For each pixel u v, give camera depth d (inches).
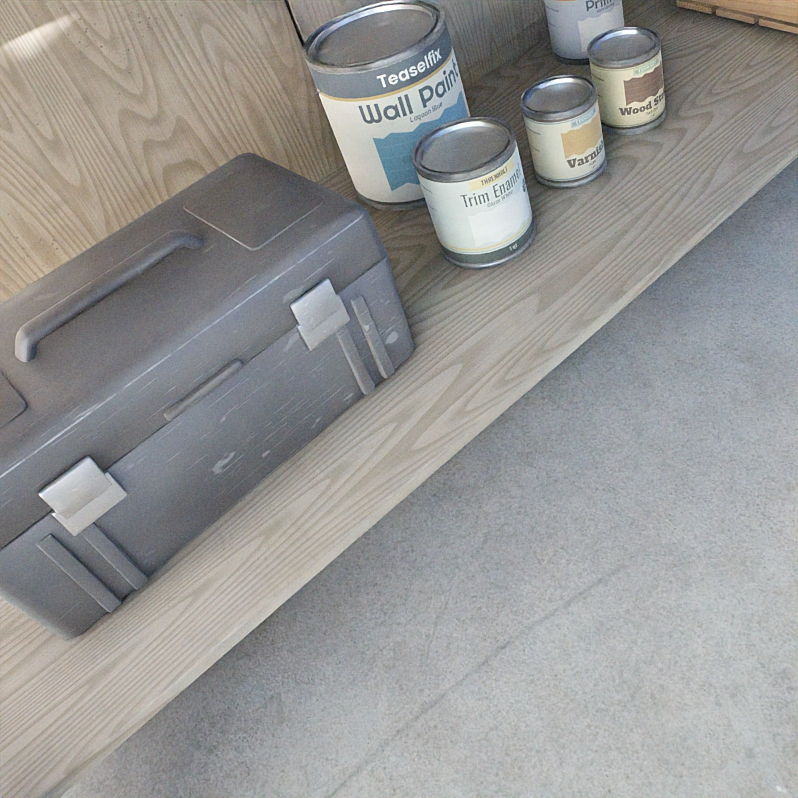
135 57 37.16
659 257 33.72
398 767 28.98
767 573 31.39
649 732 28.17
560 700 29.53
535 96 37.78
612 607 31.65
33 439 22.77
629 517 34.32
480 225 33.91
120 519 25.44
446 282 35.30
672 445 36.49
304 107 43.88
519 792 27.63
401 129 37.03
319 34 38.36
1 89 34.13
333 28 38.84
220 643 25.04
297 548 26.95
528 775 27.95
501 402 29.82
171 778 30.29
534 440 38.22
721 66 43.74
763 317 40.91
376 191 39.65
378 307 29.92
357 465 28.97
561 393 39.96
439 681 30.91
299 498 28.43
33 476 22.87
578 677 29.99
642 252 34.16
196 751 30.83
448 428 29.36
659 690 29.10
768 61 43.15
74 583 25.16
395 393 31.14
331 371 29.50
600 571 32.82
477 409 29.74
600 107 40.72
